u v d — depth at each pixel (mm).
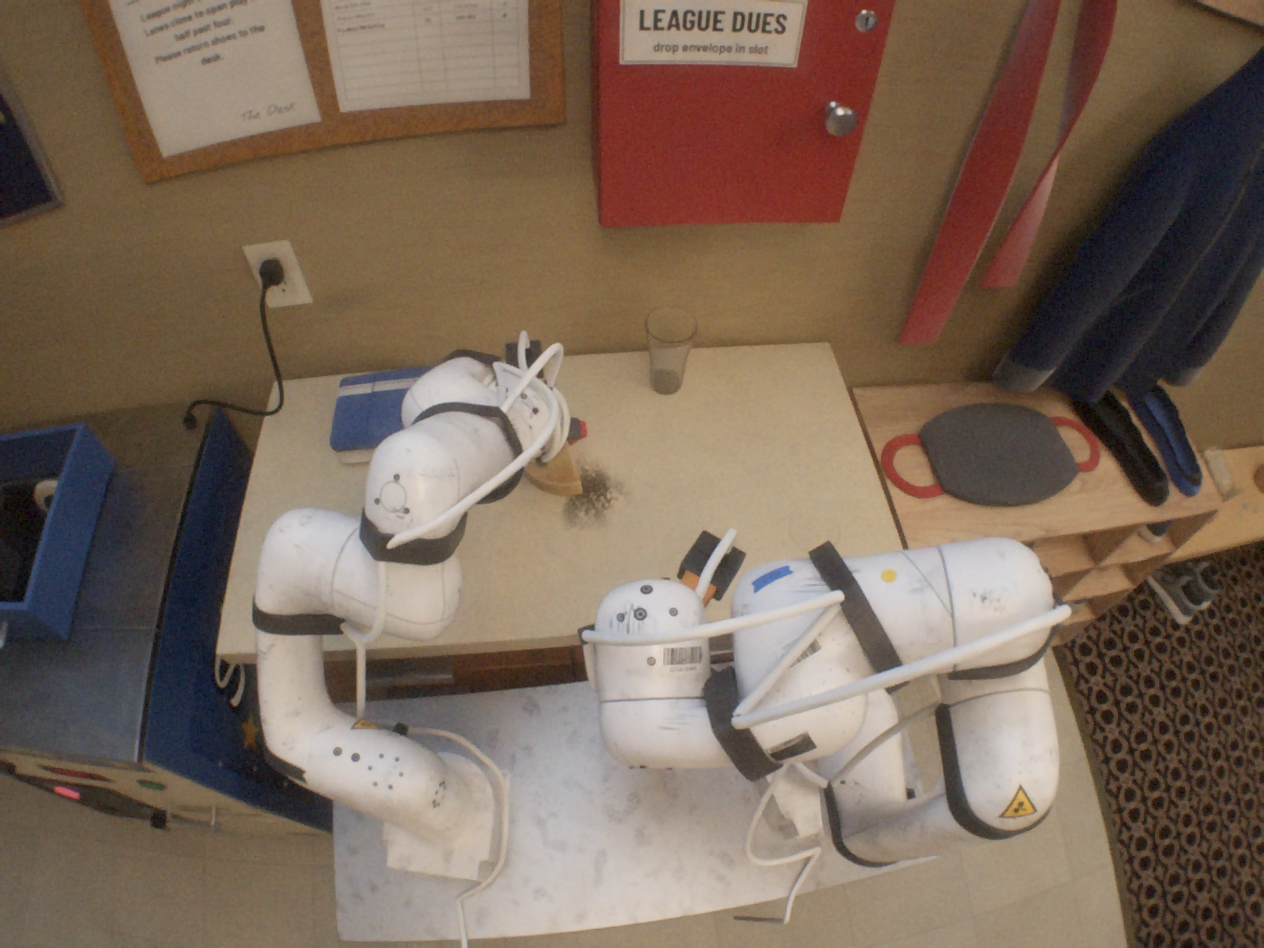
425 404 584
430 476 470
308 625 528
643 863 757
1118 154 837
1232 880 1309
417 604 486
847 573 395
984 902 1369
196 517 949
